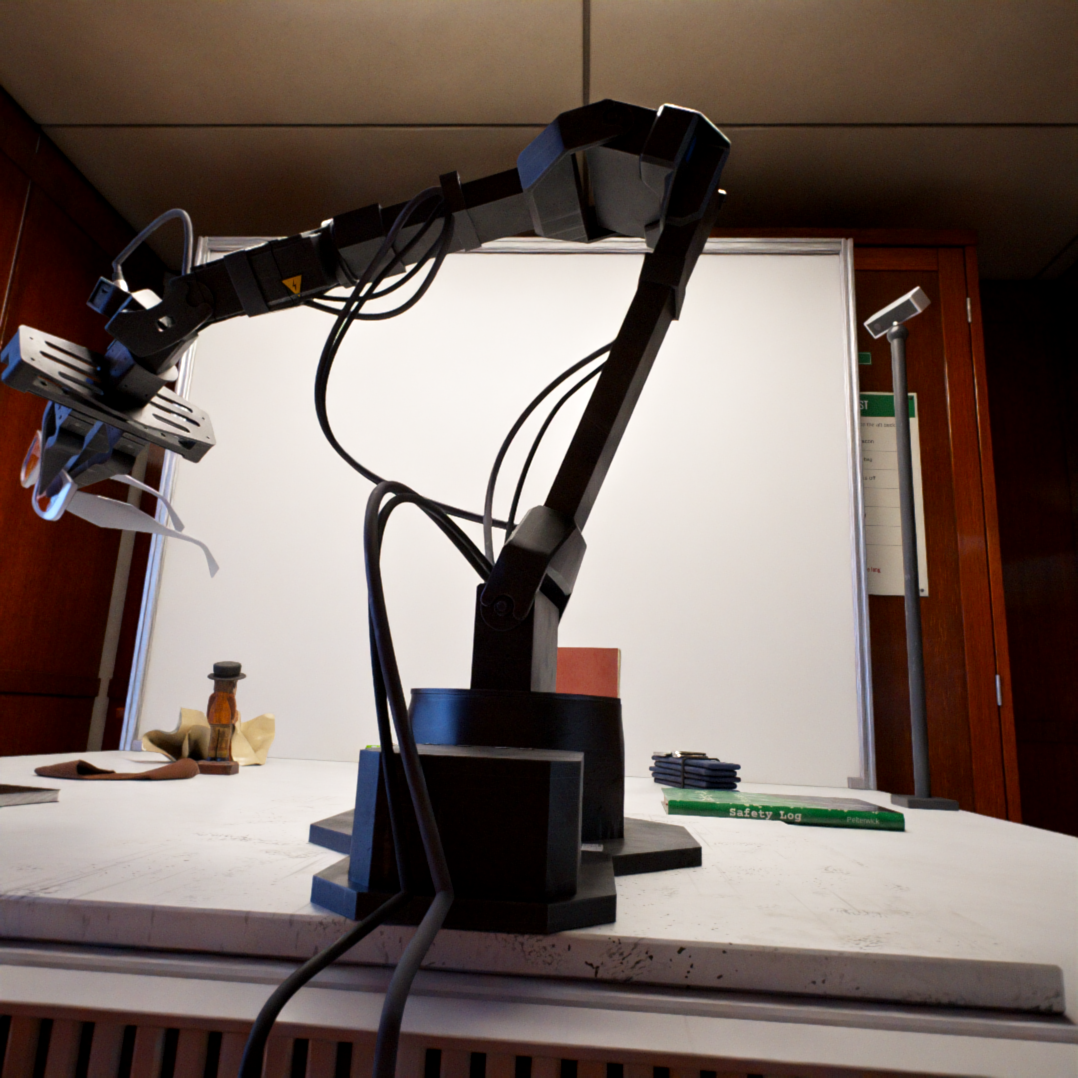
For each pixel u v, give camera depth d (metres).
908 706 1.414
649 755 1.330
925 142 1.587
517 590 0.438
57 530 1.772
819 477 1.415
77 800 0.671
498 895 0.275
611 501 1.430
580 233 0.575
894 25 1.330
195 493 1.485
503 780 0.283
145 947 0.274
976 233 1.588
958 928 0.298
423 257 0.548
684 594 1.385
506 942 0.266
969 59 1.389
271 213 1.915
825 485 1.411
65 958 0.264
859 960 0.258
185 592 1.445
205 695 1.401
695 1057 0.217
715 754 1.323
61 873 0.319
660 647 1.368
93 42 1.442
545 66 1.447
